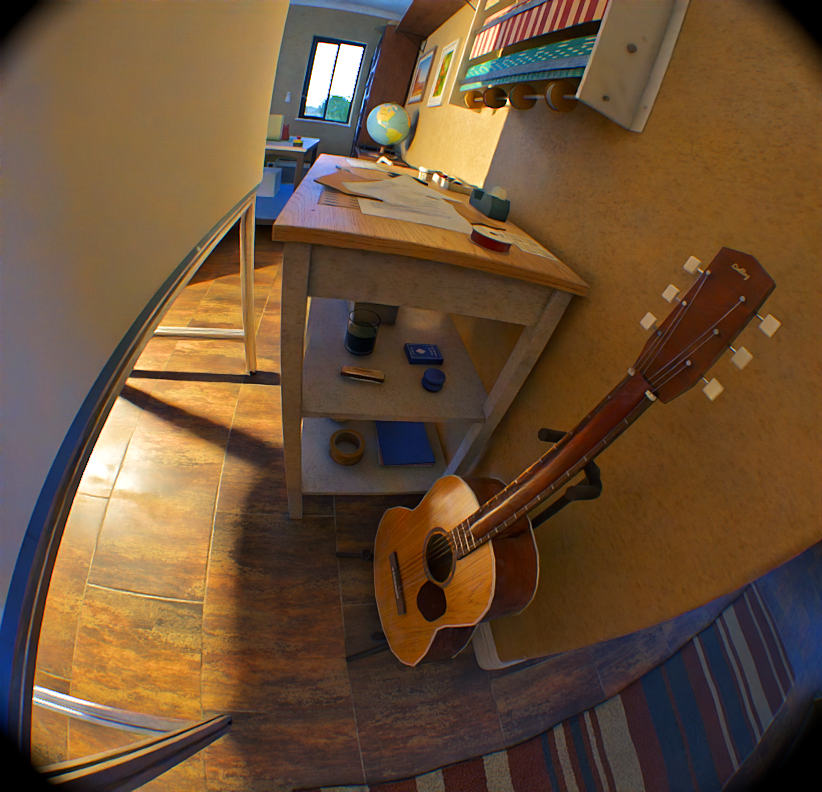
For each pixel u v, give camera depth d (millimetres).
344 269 476
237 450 1109
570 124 564
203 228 487
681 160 337
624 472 465
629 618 389
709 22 194
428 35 1689
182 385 1242
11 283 115
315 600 817
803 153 161
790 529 200
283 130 2305
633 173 432
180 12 175
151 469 941
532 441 715
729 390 305
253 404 1280
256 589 791
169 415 1119
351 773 475
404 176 868
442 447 1211
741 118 223
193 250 474
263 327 1658
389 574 735
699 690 667
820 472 179
